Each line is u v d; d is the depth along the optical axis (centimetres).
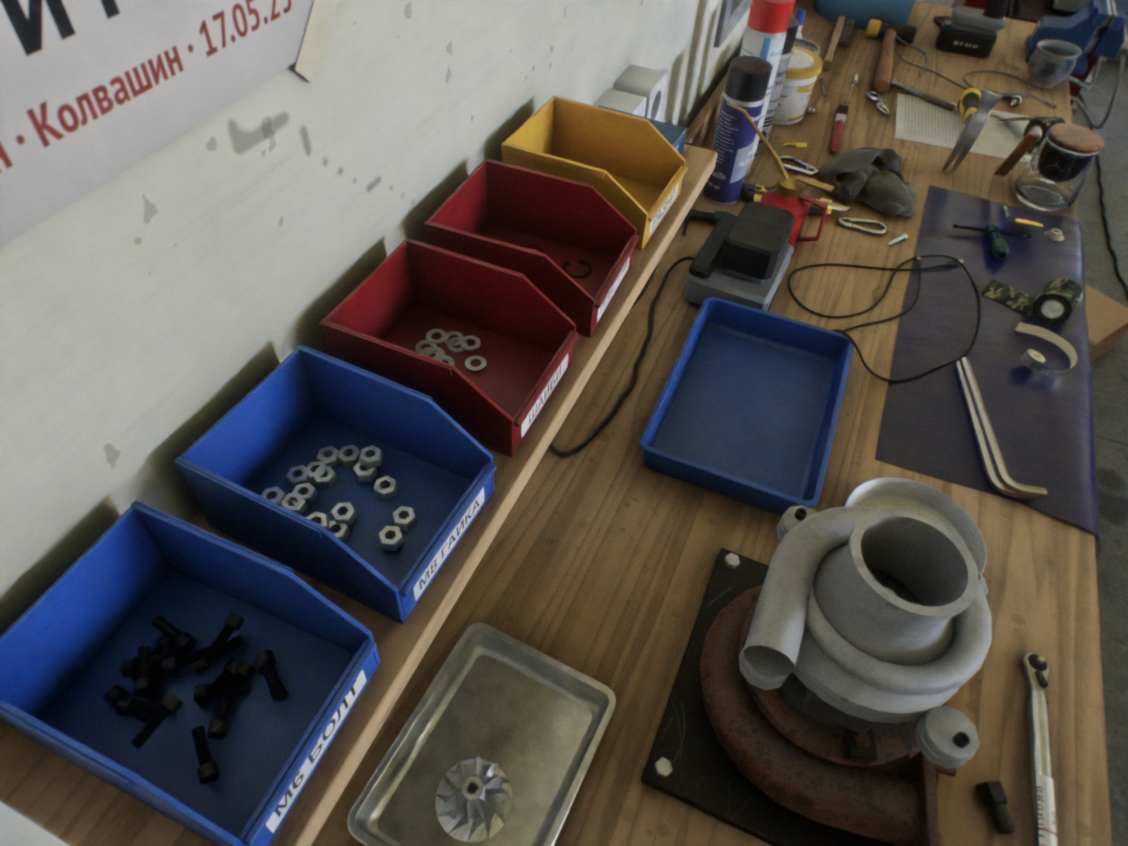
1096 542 89.1
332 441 50.2
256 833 31.9
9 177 29.1
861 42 180.4
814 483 85.0
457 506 43.6
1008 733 70.4
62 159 30.8
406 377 49.2
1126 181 313.0
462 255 54.5
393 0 47.9
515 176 63.4
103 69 31.1
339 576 41.4
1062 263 120.9
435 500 47.3
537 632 75.3
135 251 36.1
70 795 35.6
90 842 34.3
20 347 32.3
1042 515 87.6
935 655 53.5
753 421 95.4
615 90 92.2
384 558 44.4
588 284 62.6
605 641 75.0
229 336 44.2
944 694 54.1
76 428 36.3
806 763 60.5
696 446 92.2
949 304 113.4
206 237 40.0
